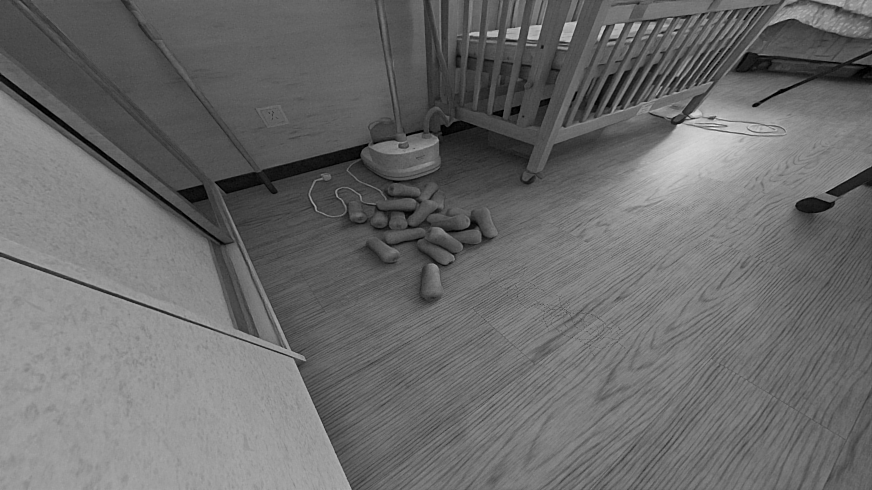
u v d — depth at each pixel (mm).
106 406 173
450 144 1394
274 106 965
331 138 1169
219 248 730
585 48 652
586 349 573
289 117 1022
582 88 789
